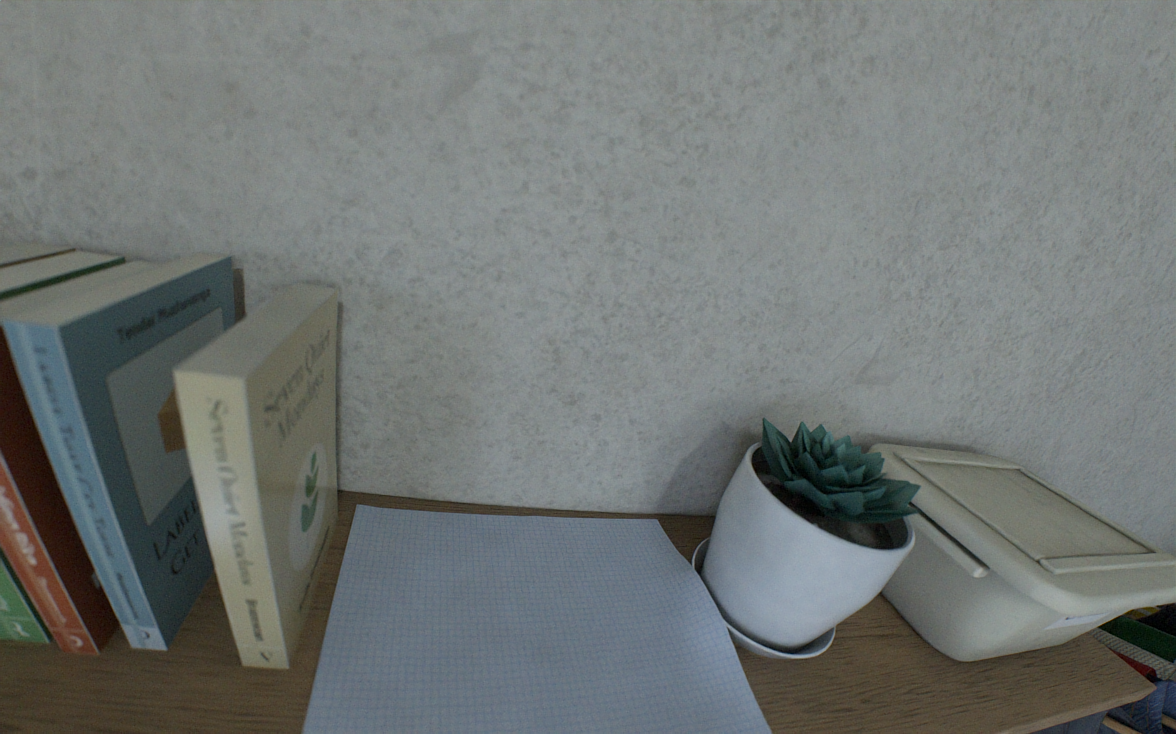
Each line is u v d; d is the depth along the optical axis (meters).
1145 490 0.622
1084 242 0.360
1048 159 0.315
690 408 0.375
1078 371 0.445
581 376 0.345
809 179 0.298
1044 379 0.440
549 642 0.276
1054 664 0.327
